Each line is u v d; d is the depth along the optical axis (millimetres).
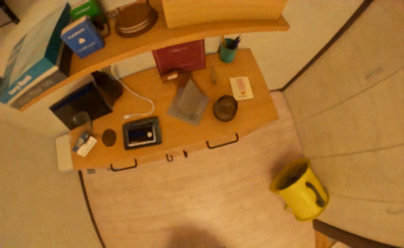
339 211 848
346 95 732
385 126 457
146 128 572
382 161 481
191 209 1248
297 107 1319
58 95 562
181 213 1236
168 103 615
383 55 373
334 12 462
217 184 1304
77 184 1141
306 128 1249
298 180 923
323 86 928
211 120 604
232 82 635
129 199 1244
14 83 166
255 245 1165
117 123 592
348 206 752
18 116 494
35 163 692
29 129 682
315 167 1188
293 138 1408
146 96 620
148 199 1254
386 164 447
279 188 1183
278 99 1493
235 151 1371
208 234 1194
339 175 880
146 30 290
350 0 356
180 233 1190
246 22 307
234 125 602
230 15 290
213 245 1167
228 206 1260
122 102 612
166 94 623
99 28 270
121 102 612
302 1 420
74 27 197
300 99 1246
